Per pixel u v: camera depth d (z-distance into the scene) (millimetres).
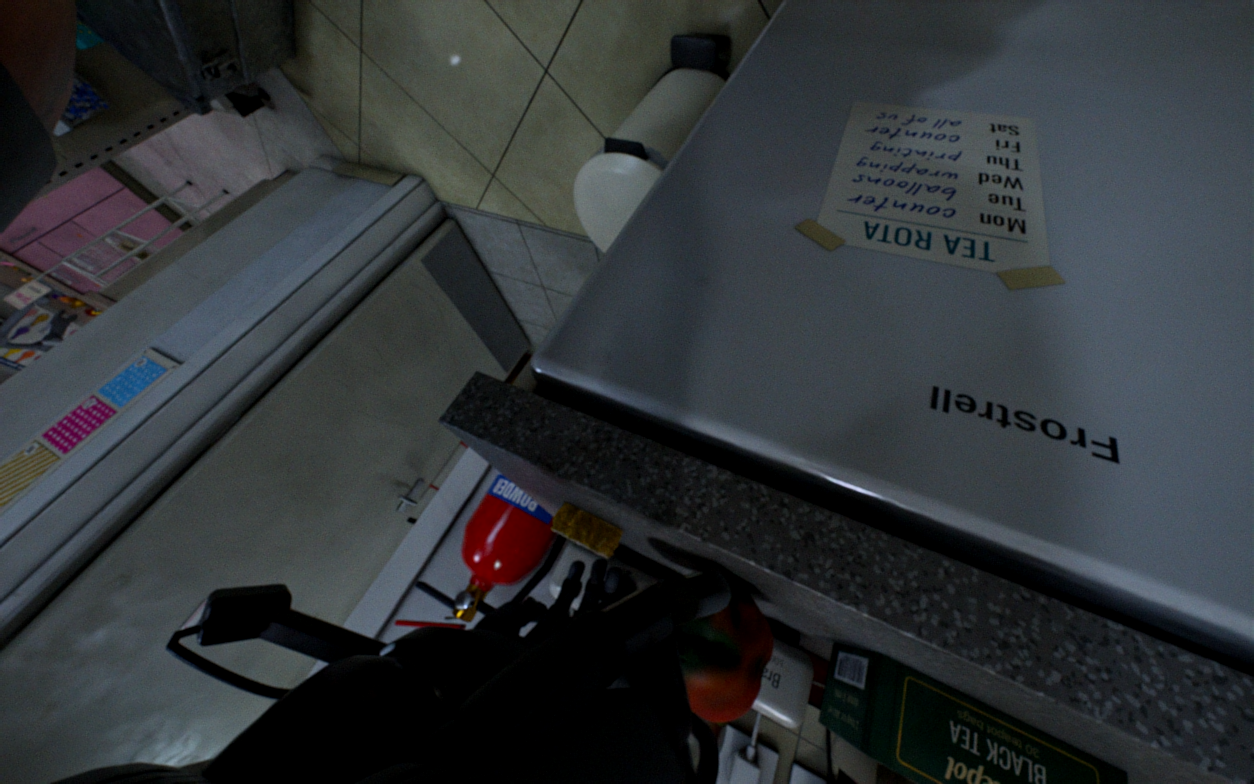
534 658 95
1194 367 213
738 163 345
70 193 2670
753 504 196
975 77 384
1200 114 325
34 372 1139
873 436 209
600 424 226
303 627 163
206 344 1119
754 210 311
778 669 319
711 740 326
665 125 690
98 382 1098
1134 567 169
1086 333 230
